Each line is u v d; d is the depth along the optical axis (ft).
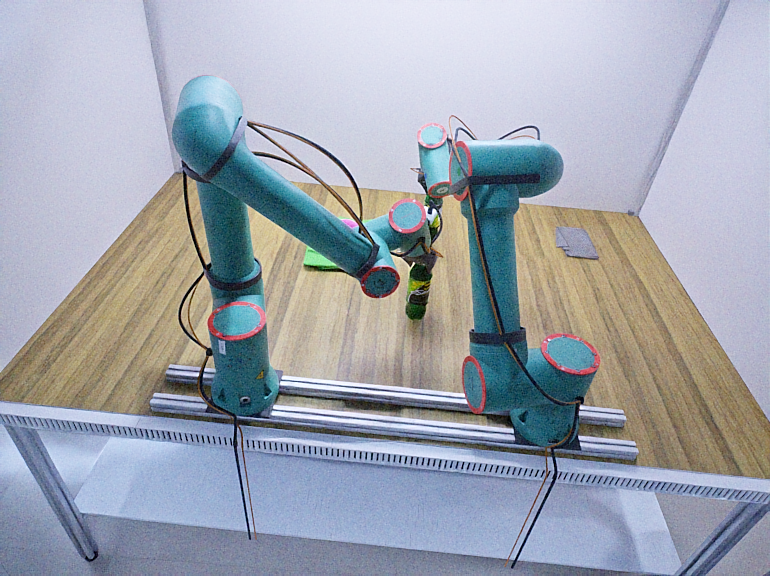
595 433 3.994
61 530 5.718
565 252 5.968
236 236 3.500
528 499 5.547
